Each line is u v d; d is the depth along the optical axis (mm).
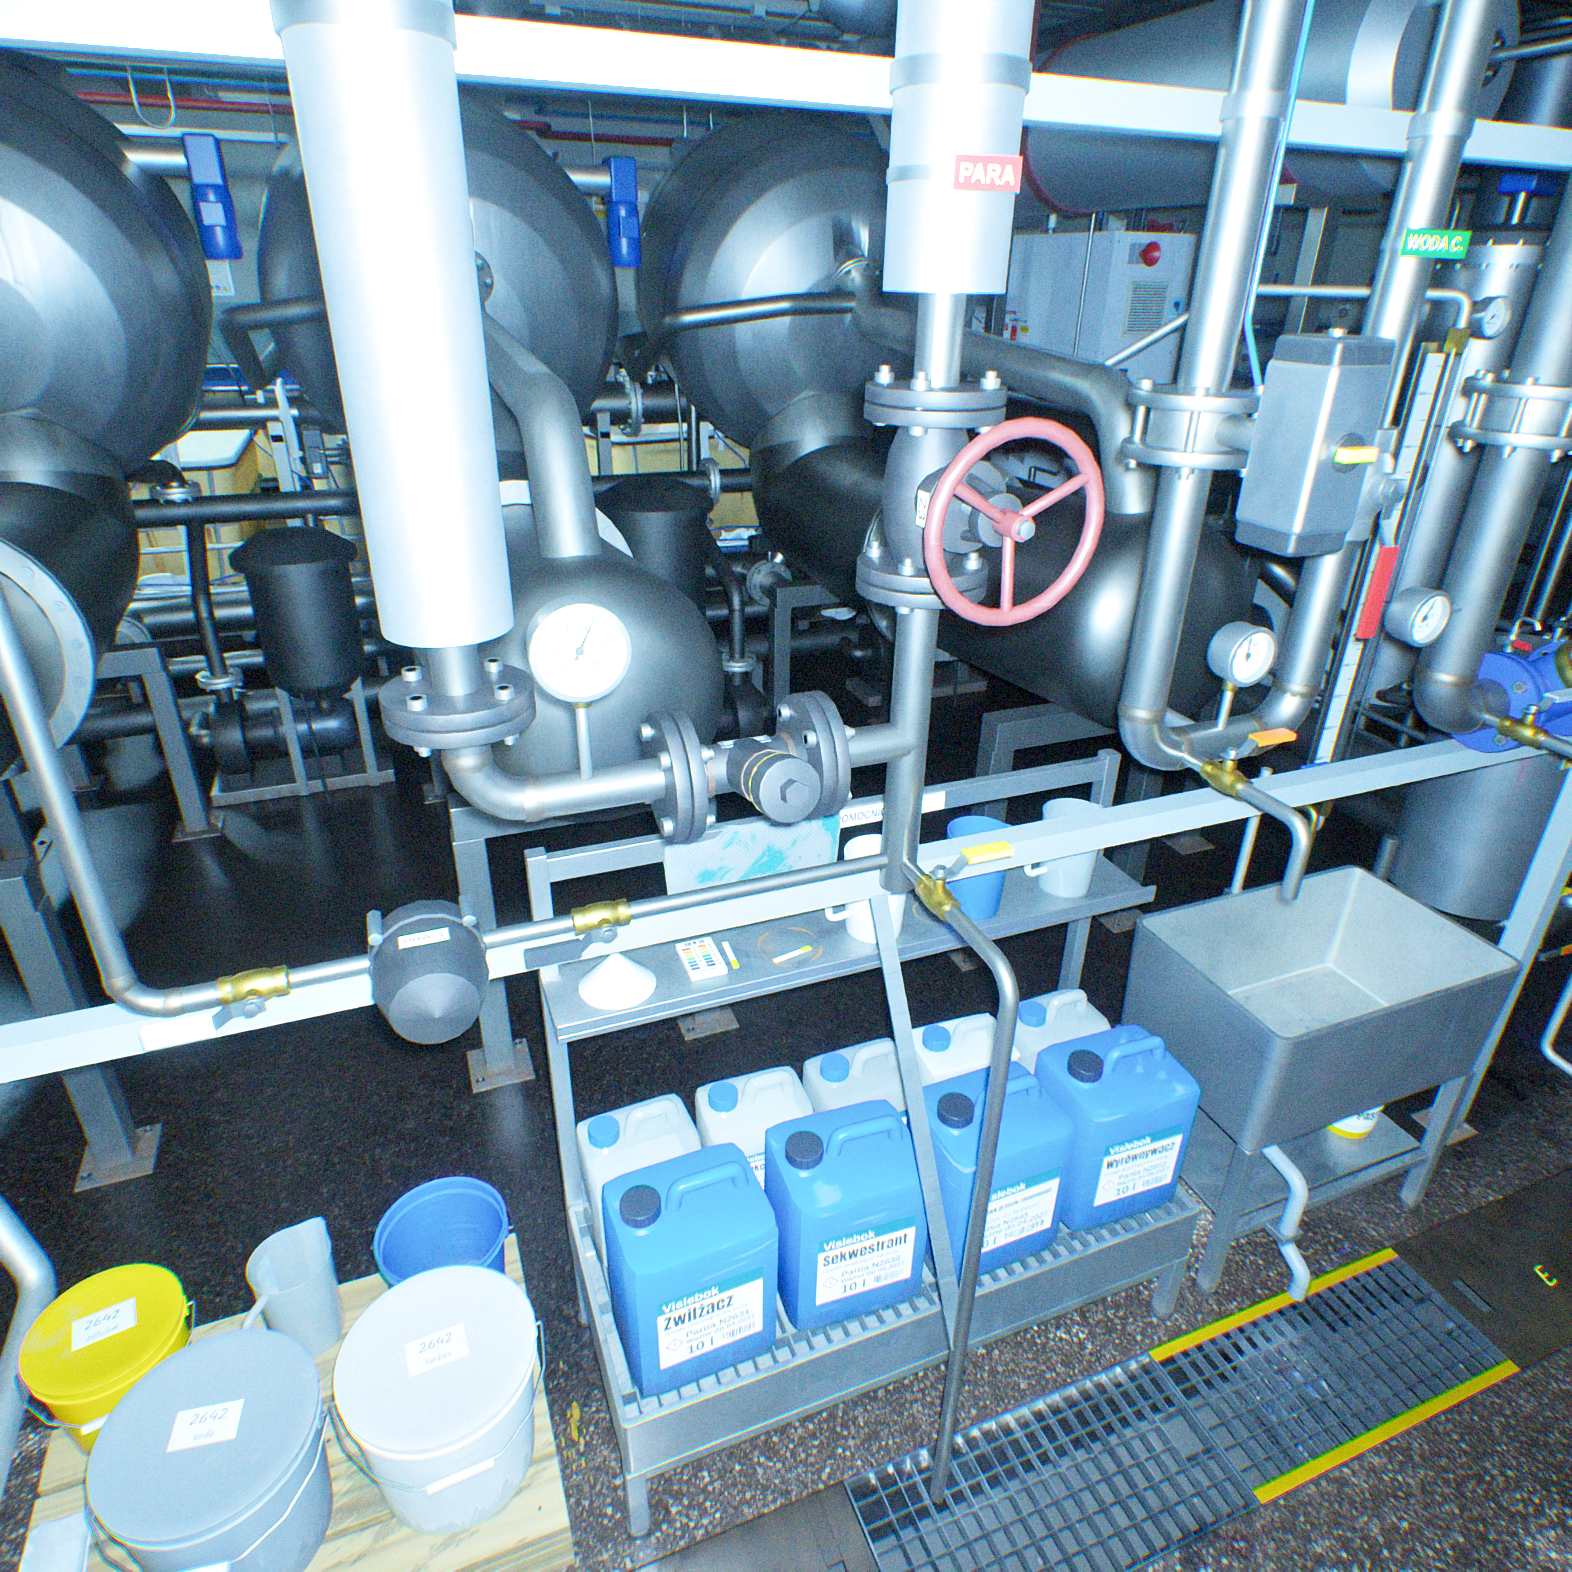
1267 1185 2045
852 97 962
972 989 2864
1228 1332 1968
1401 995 2166
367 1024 2687
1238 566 2404
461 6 4657
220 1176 2231
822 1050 2629
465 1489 1460
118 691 4707
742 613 3860
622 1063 2572
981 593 1124
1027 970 2947
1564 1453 1747
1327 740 2470
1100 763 1854
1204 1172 2073
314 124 752
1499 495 1435
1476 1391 1844
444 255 805
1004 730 2656
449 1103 2439
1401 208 1188
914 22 894
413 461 854
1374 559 2264
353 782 3895
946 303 1008
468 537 899
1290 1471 1715
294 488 4303
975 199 936
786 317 3687
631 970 1553
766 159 3534
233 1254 2055
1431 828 2486
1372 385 1005
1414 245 1176
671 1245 1425
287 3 717
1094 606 2314
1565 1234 2154
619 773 1104
